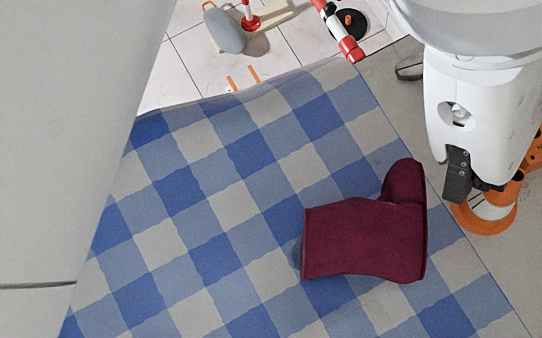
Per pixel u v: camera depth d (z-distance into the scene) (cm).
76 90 10.0
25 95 9.0
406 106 48.3
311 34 141.8
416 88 48.8
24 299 9.7
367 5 143.5
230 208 46.2
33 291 9.9
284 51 140.7
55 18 9.3
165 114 50.0
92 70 10.4
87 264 45.3
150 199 46.7
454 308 43.4
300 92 48.8
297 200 46.1
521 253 44.5
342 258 38.8
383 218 38.8
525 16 16.1
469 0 15.6
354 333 43.0
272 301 44.0
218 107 50.0
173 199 46.6
